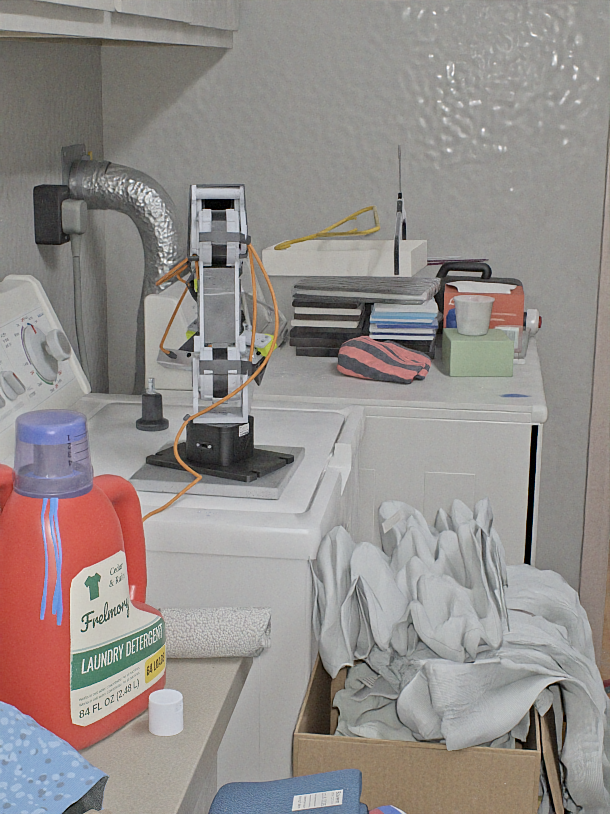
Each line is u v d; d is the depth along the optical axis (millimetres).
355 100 3101
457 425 2439
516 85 3046
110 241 3256
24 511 1164
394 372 2567
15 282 2413
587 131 3049
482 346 2620
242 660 1411
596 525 3247
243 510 1853
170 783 1160
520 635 1592
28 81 2666
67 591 1163
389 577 1588
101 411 2357
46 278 2829
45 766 975
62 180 2905
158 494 1903
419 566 1633
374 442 2467
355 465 2380
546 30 3010
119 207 2955
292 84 3112
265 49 3101
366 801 1500
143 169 3204
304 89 3111
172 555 1812
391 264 2637
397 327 2727
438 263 3074
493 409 2423
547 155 3073
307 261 2682
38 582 1159
